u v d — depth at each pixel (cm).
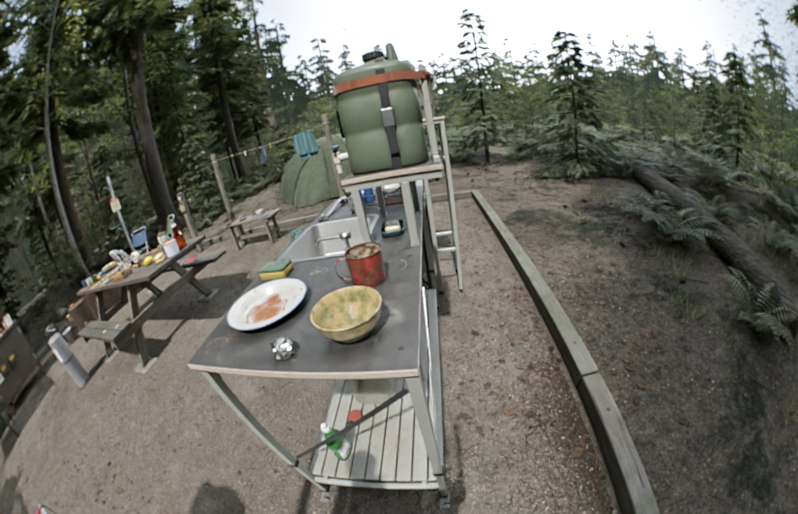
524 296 185.0
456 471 91.2
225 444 107.6
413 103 67.3
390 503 82.1
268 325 56.8
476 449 98.5
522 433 100.0
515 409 111.8
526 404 112.6
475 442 101.6
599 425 85.3
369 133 70.1
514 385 123.9
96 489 53.1
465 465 92.9
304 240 109.6
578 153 425.5
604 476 69.7
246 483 88.6
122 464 78.7
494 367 136.9
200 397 137.5
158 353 181.6
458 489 83.9
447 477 89.5
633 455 65.1
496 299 188.4
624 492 56.3
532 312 168.8
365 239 82.0
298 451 106.4
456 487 84.8
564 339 128.5
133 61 433.8
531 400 113.3
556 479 76.9
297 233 399.6
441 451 85.8
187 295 281.4
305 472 77.6
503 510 71.9
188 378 153.5
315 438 112.9
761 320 70.6
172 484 79.0
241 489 85.4
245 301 64.9
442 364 146.1
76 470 55.3
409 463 83.3
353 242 121.3
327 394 137.6
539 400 112.5
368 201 126.4
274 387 144.8
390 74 61.7
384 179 73.2
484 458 93.9
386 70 61.4
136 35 393.0
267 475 93.8
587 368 108.4
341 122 71.0
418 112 69.8
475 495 80.2
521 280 202.8
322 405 131.1
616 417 82.3
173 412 124.2
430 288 200.8
